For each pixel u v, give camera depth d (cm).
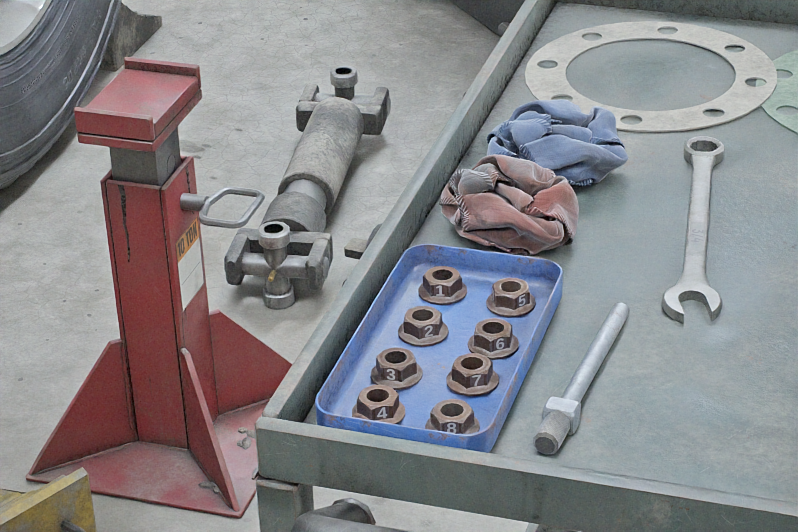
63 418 250.2
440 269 136.6
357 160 324.0
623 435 122.3
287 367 263.3
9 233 307.1
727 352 129.8
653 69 166.9
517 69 167.9
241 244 284.6
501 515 117.2
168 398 251.6
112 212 238.9
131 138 228.8
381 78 350.3
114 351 249.0
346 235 303.1
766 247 141.2
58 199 316.0
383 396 124.6
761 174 150.5
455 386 126.3
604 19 176.1
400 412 124.1
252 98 345.1
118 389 252.0
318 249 282.5
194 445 252.6
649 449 121.0
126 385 252.1
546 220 138.2
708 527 112.9
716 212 145.7
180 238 240.9
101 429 253.6
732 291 136.3
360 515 119.2
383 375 127.0
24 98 312.7
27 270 297.3
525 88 164.6
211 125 336.7
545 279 136.9
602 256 140.9
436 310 132.1
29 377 272.5
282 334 279.7
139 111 230.4
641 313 134.3
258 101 344.0
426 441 119.9
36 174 323.6
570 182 147.6
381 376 127.1
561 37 172.7
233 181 319.2
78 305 288.2
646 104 161.3
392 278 135.4
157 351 248.1
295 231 287.3
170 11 378.9
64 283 293.7
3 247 303.4
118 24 354.4
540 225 138.4
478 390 125.9
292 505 121.7
